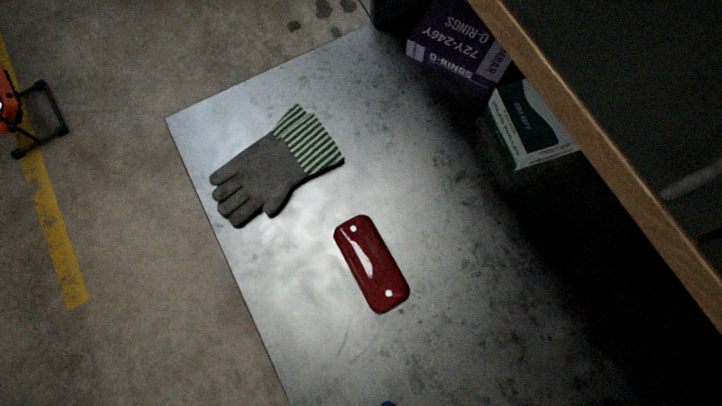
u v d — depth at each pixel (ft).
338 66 3.067
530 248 2.650
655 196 1.386
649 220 1.441
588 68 1.381
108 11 6.760
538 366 2.447
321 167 2.760
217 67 6.414
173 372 5.147
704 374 2.418
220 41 6.552
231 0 6.779
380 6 3.003
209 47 6.523
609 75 1.317
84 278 5.506
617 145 1.425
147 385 5.109
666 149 1.254
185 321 5.322
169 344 5.244
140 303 5.398
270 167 2.755
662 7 1.067
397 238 2.685
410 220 2.718
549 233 2.676
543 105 2.648
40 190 5.877
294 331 2.530
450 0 3.019
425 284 2.597
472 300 2.563
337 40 3.133
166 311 5.362
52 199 5.834
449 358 2.469
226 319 5.320
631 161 1.400
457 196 2.759
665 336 2.482
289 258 2.660
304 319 2.549
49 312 5.386
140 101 6.265
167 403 5.046
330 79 3.036
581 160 2.817
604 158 1.498
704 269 1.326
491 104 2.822
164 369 5.159
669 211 1.370
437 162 2.832
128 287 5.461
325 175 2.820
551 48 1.491
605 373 2.429
